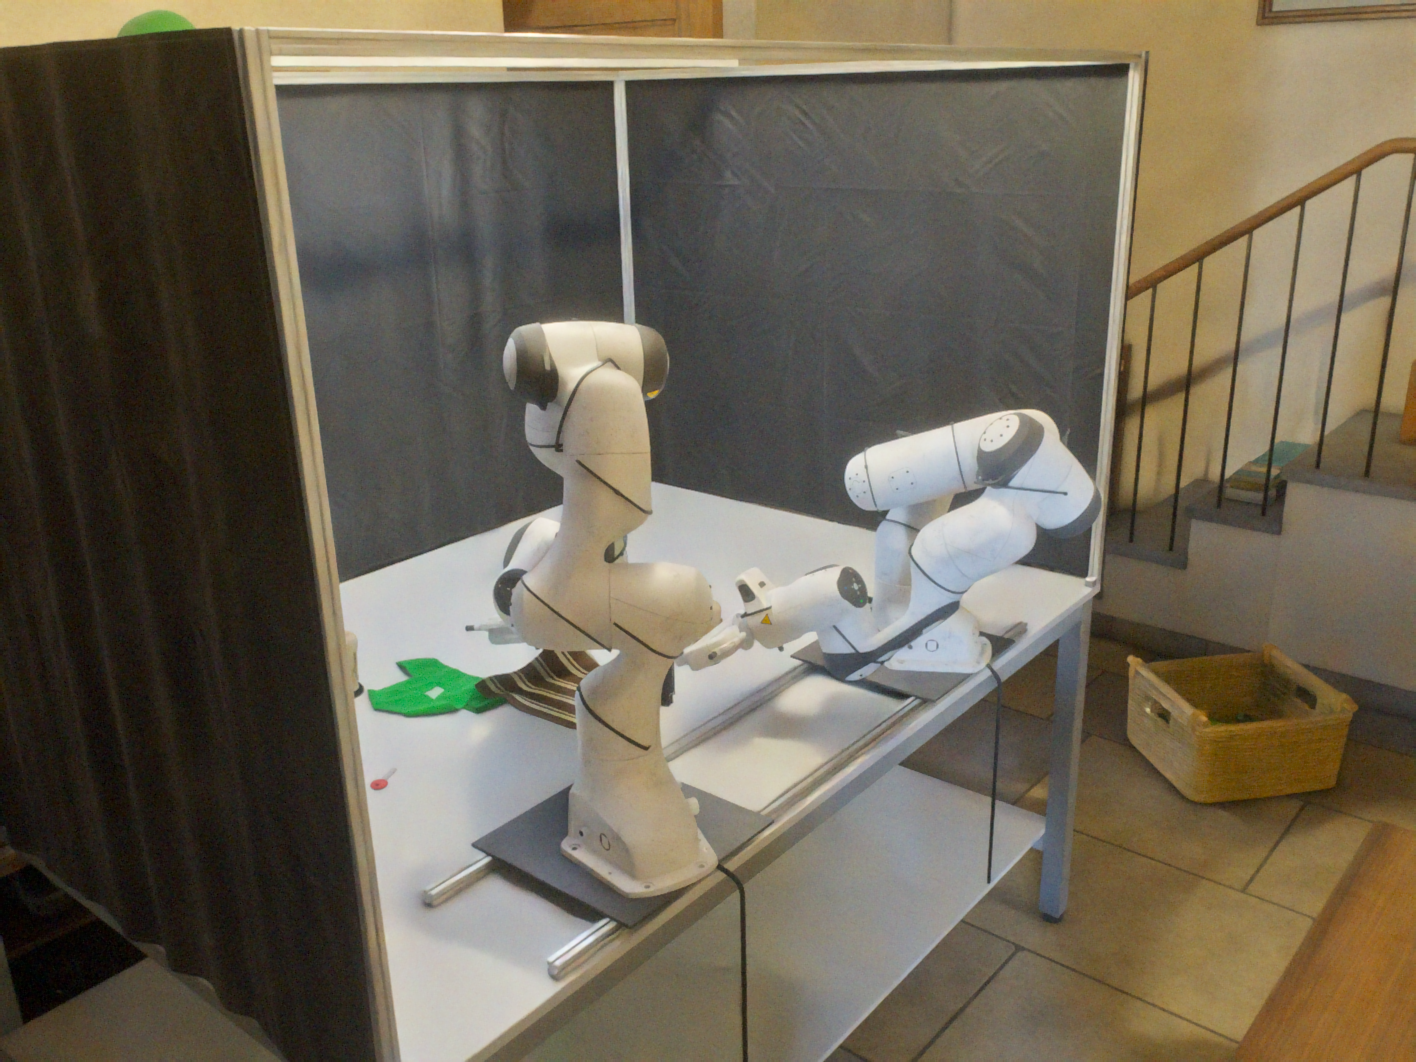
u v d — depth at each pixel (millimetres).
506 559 1910
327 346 2555
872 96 2626
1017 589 2557
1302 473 3687
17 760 1668
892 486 2035
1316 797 3291
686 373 3160
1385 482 3558
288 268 999
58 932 2473
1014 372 2589
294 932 1253
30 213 1190
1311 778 3303
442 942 1528
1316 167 4247
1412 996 1396
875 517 2912
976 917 2849
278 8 2823
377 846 1728
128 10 2578
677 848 1590
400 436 2738
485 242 2823
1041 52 1930
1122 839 3129
